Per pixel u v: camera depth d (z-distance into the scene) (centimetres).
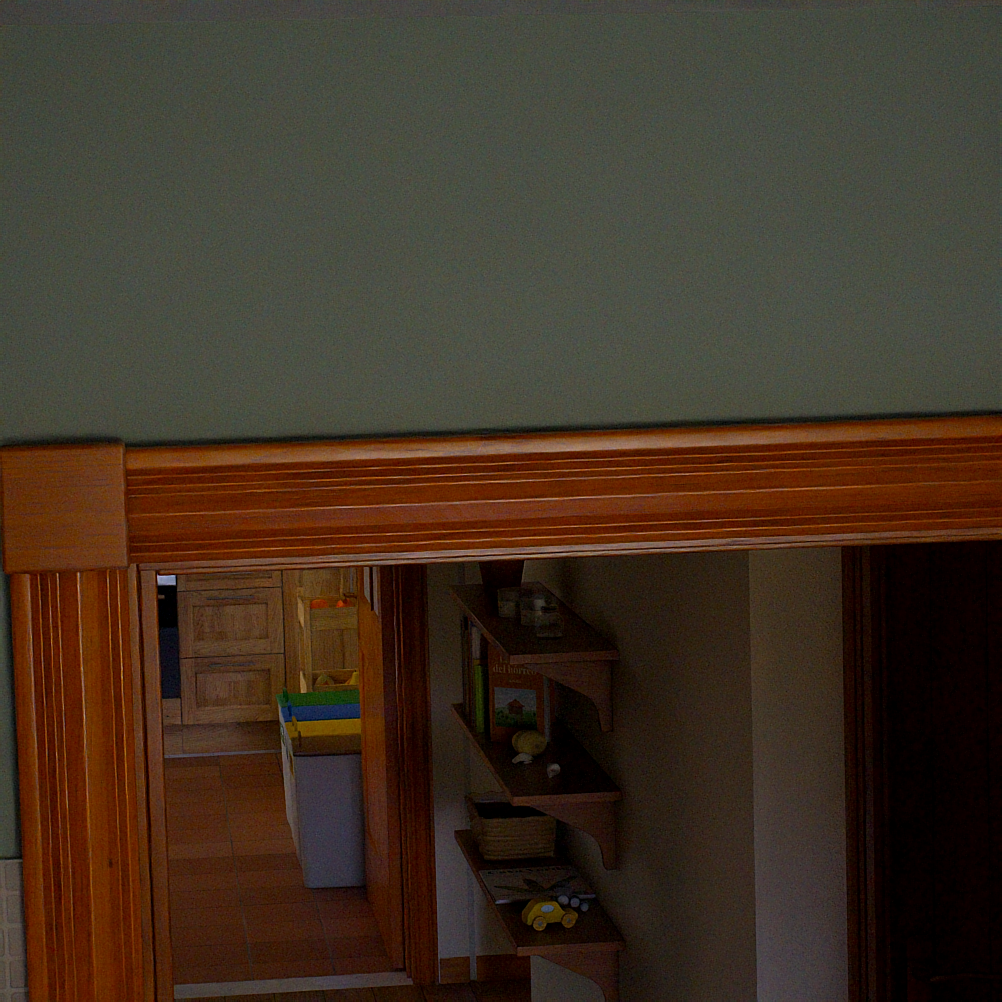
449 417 172.8
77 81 168.1
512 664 546.0
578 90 171.8
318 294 171.1
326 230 170.8
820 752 430.8
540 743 588.4
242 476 169.1
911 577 441.0
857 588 427.2
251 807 1093.7
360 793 952.7
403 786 832.8
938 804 445.1
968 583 442.3
